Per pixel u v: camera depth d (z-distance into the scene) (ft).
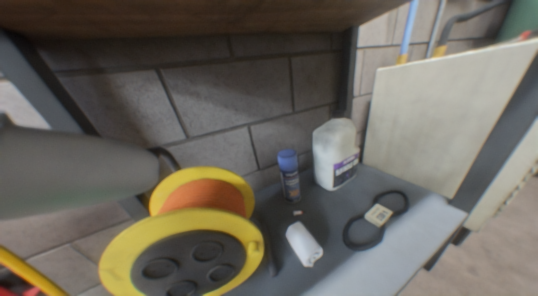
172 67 1.205
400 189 1.608
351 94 1.956
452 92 1.482
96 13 0.738
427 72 1.597
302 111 1.944
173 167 1.021
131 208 1.259
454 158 1.621
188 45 1.194
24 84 0.804
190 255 0.676
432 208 1.339
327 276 1.002
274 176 2.119
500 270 1.617
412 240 1.122
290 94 1.762
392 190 1.568
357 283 0.943
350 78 1.847
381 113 2.158
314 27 1.444
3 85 0.882
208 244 0.679
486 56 1.249
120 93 1.115
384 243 1.134
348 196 1.637
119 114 1.155
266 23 1.176
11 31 0.759
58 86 0.905
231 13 0.948
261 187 2.082
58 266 1.333
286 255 1.169
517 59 1.135
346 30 1.666
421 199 1.446
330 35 1.721
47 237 1.226
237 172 1.818
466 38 3.186
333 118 1.566
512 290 1.470
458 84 1.432
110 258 0.593
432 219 1.246
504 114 0.941
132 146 0.171
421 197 1.468
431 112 1.670
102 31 0.898
